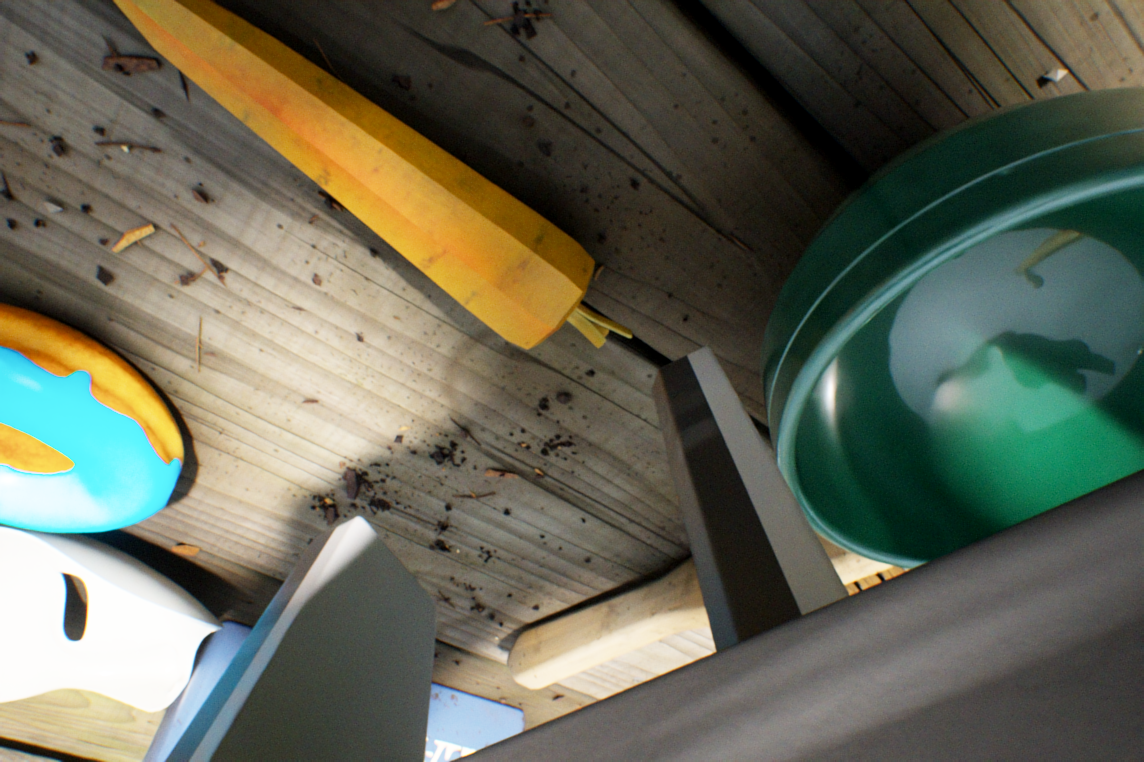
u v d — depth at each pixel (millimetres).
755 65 178
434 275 170
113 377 216
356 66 162
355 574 89
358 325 217
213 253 200
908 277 113
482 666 390
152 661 351
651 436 249
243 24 145
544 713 435
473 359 226
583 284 174
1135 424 176
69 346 209
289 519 294
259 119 150
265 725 65
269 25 156
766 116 167
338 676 77
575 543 299
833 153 183
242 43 143
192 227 194
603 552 303
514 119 170
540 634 335
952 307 194
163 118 172
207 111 170
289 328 219
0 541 302
